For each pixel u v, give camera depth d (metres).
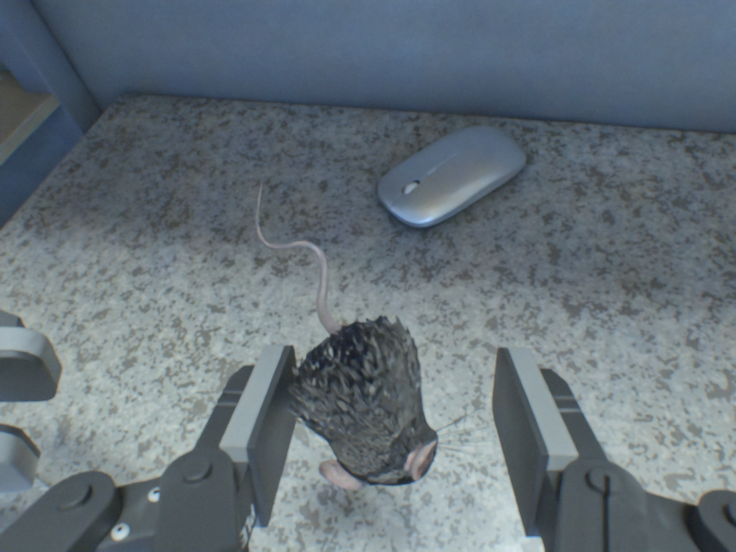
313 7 0.349
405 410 0.098
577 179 0.332
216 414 0.100
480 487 0.224
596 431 0.233
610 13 0.302
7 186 0.676
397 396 0.097
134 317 0.304
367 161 0.367
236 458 0.088
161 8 0.381
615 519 0.069
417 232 0.320
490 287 0.288
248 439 0.088
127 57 0.431
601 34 0.314
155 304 0.308
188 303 0.305
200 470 0.078
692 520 0.072
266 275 0.312
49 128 0.544
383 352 0.098
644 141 0.347
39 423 0.267
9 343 0.091
